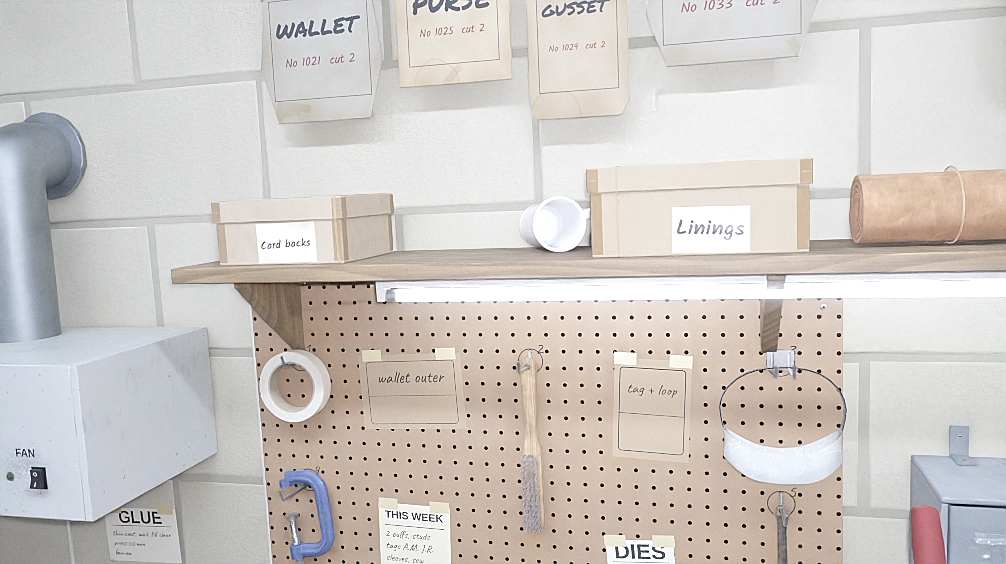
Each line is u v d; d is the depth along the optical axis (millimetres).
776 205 960
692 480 1196
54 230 1450
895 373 1133
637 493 1219
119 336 1330
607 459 1224
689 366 1176
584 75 1144
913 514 874
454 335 1260
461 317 1254
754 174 958
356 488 1335
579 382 1220
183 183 1373
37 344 1290
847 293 987
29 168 1319
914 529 868
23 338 1321
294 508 1369
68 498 1137
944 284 960
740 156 1148
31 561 1555
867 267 919
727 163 963
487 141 1235
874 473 1156
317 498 1332
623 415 1209
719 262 958
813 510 1159
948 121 1079
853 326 1138
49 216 1448
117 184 1405
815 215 1133
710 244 981
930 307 1111
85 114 1404
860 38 1093
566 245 1135
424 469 1301
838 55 1102
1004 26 1050
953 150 1082
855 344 1140
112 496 1169
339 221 1093
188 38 1338
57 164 1377
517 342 1236
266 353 1346
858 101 1103
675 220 986
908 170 1098
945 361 1116
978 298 1095
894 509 1157
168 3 1340
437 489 1299
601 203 1003
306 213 1102
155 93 1365
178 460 1313
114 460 1174
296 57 1248
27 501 1156
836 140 1115
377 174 1285
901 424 1139
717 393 1172
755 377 1156
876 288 978
